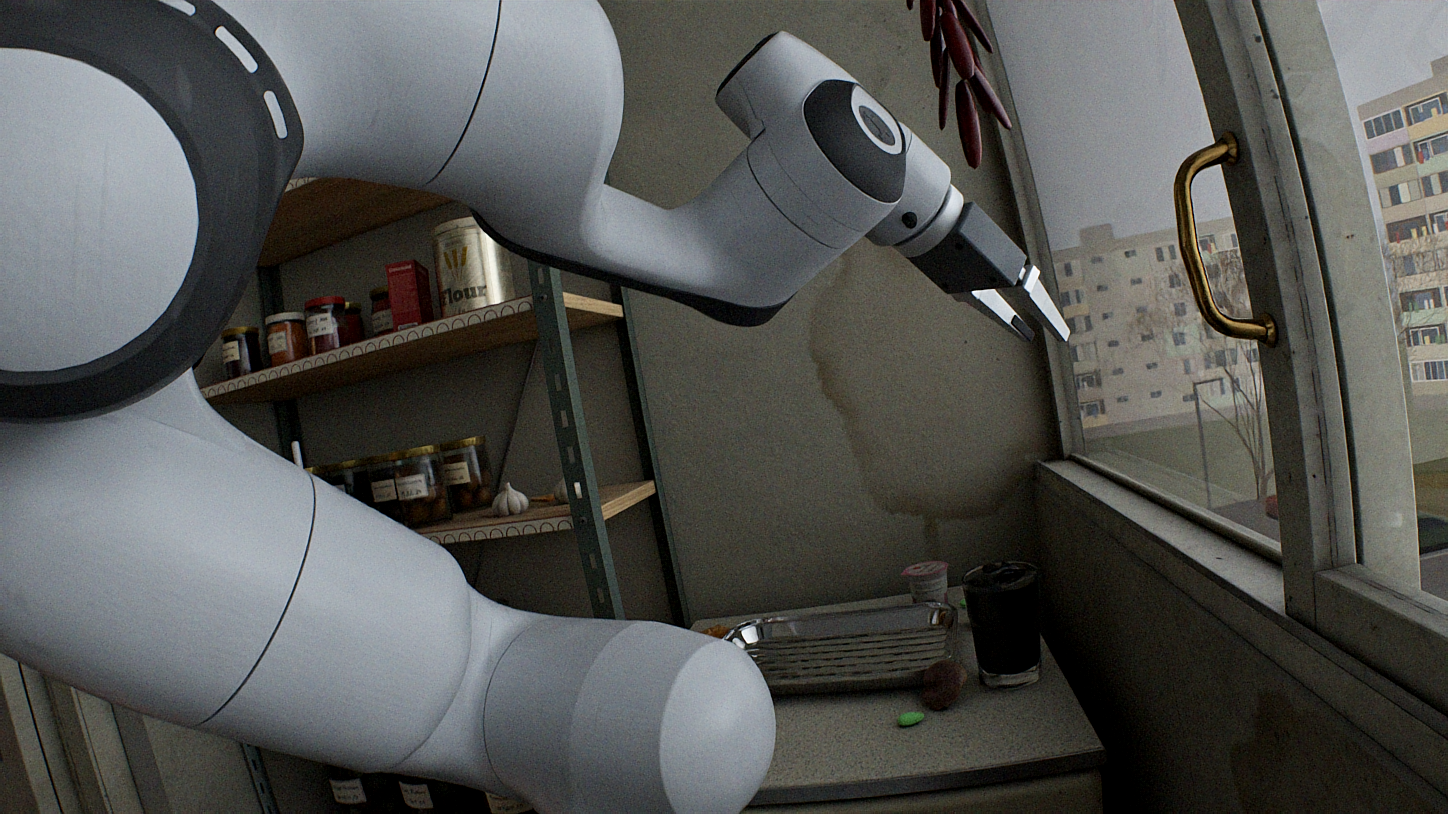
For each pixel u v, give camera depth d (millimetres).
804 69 447
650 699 291
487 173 260
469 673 334
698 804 281
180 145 128
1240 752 410
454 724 320
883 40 1140
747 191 427
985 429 1139
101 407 131
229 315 160
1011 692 716
